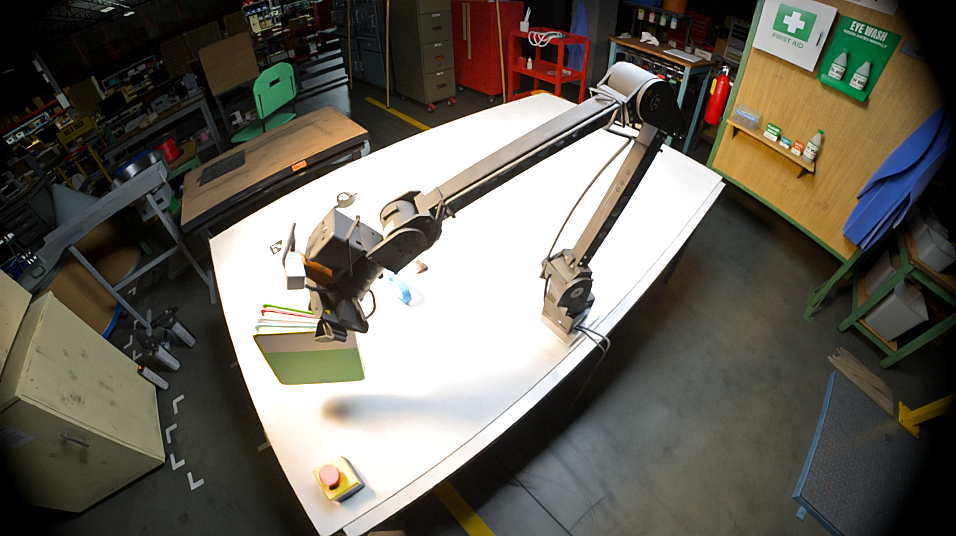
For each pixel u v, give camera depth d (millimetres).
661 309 1687
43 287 1038
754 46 1178
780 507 877
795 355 1373
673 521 964
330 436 625
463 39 3235
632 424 1288
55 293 1113
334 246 420
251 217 1144
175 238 1531
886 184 902
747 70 1358
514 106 1689
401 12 2755
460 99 3703
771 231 2098
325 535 480
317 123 1776
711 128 2888
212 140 3128
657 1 2667
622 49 1937
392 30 3050
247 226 1108
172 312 1398
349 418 655
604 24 3245
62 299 1159
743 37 2047
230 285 915
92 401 798
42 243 2133
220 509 1006
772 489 942
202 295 1852
